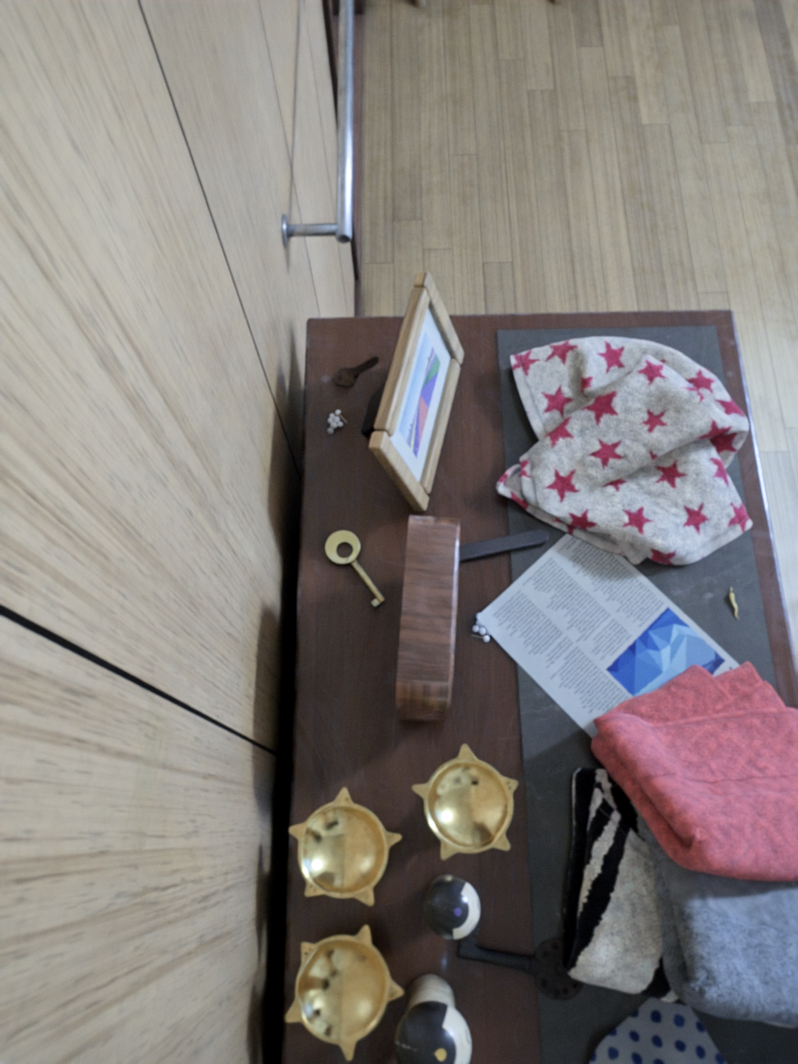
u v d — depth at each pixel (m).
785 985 0.619
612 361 0.858
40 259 0.296
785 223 2.124
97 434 0.347
